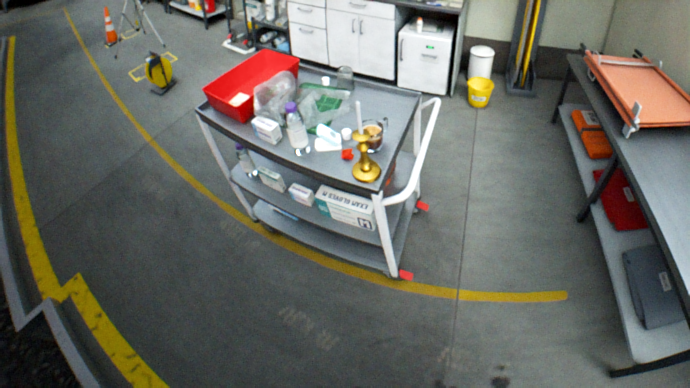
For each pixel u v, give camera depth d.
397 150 0.768
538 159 1.826
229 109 0.642
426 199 1.368
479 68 2.736
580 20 2.921
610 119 1.309
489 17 2.952
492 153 1.851
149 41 1.781
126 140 0.633
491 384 0.319
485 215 1.311
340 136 0.772
